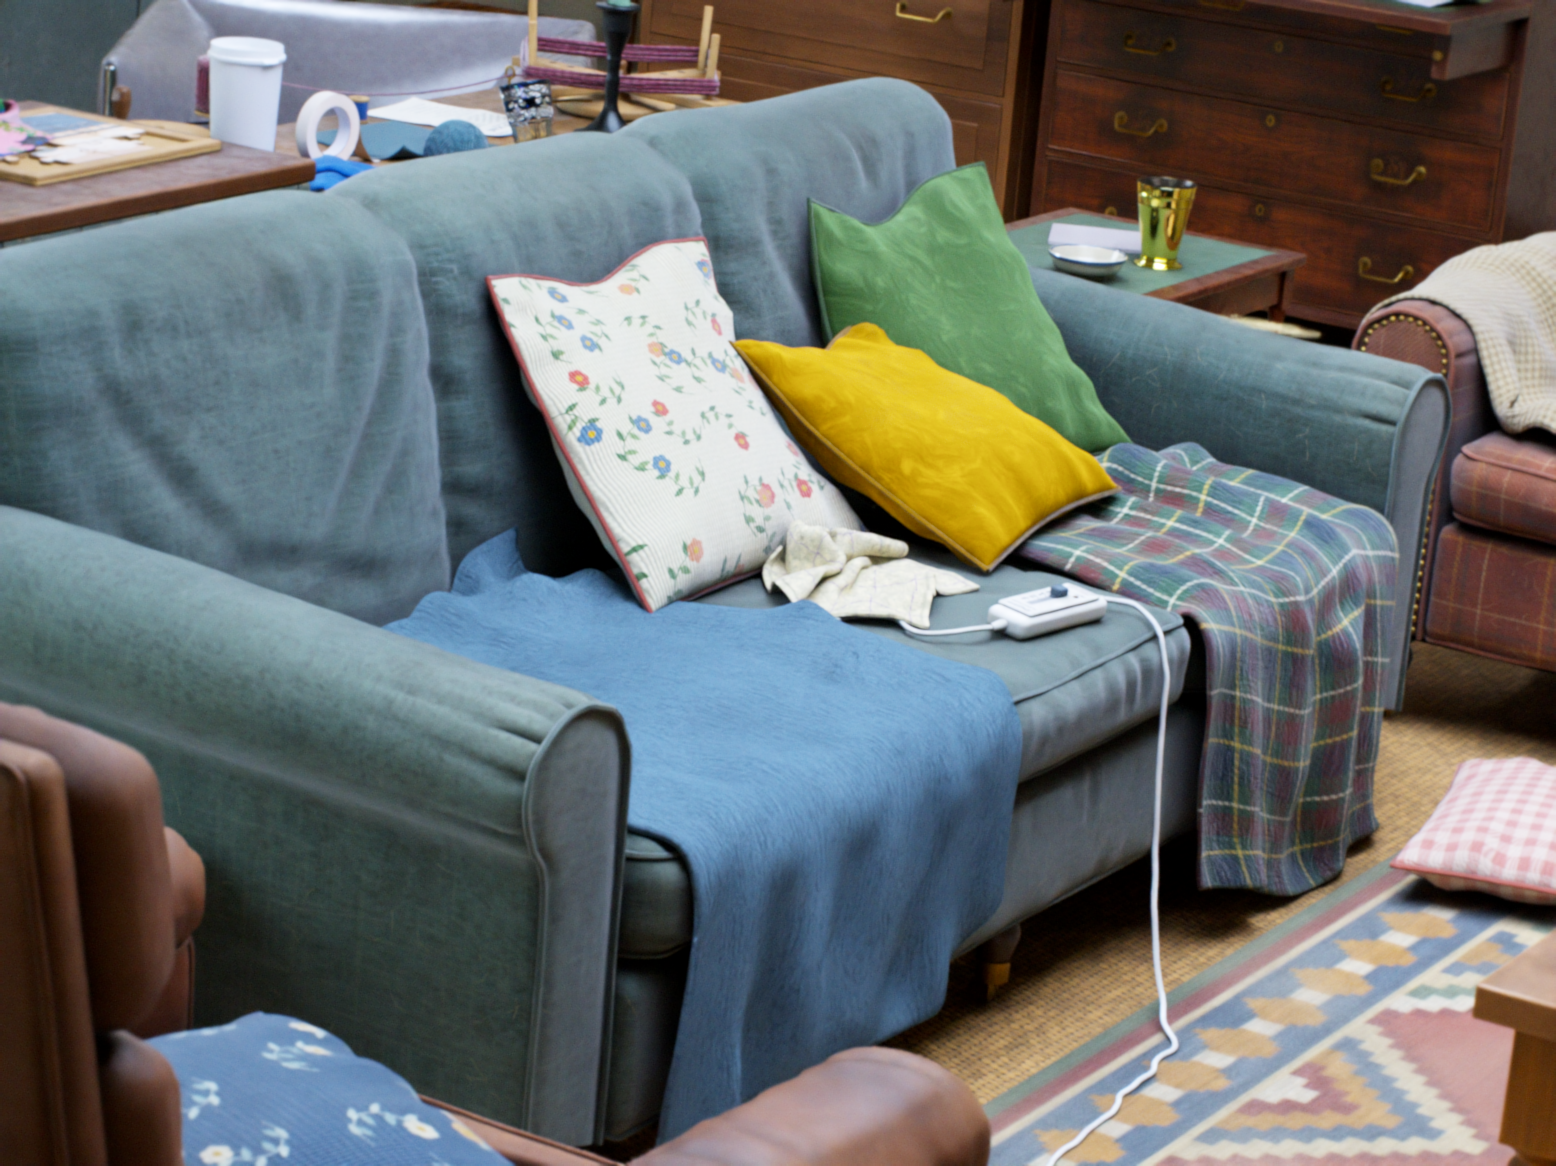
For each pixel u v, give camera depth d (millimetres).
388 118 5650
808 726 4362
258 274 4481
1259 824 5099
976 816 4495
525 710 3862
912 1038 4738
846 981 4314
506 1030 3939
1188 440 5548
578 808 3903
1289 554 5173
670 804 4097
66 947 2343
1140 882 5283
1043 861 4728
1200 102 8013
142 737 4098
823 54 8447
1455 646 5868
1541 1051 3807
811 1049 4256
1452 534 5839
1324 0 7451
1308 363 5480
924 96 5687
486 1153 3085
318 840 4013
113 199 4642
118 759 2381
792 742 4324
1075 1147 4474
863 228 5395
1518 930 5214
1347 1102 4650
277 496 4485
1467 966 5081
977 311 5443
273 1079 3100
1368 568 5295
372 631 3996
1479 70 7549
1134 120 8093
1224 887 5064
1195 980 4965
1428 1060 4786
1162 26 8022
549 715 3859
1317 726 5228
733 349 5008
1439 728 5987
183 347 4362
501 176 4898
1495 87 7697
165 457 4347
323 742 3931
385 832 3967
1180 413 5547
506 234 4828
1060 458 5150
